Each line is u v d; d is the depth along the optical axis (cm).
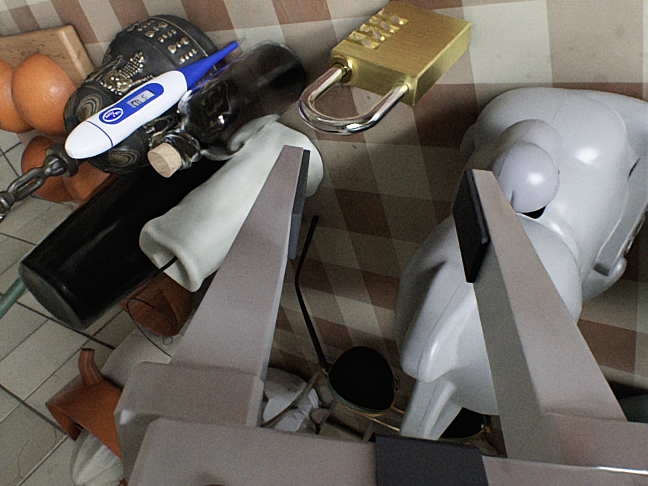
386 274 40.5
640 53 22.3
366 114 21.5
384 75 23.3
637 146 23.0
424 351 16.9
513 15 24.3
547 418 9.3
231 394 9.0
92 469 57.0
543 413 9.6
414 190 33.9
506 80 26.3
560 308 11.8
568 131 21.4
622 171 22.8
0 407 95.6
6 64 50.5
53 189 55.5
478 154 22.6
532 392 10.1
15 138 159.8
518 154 17.3
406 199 34.7
